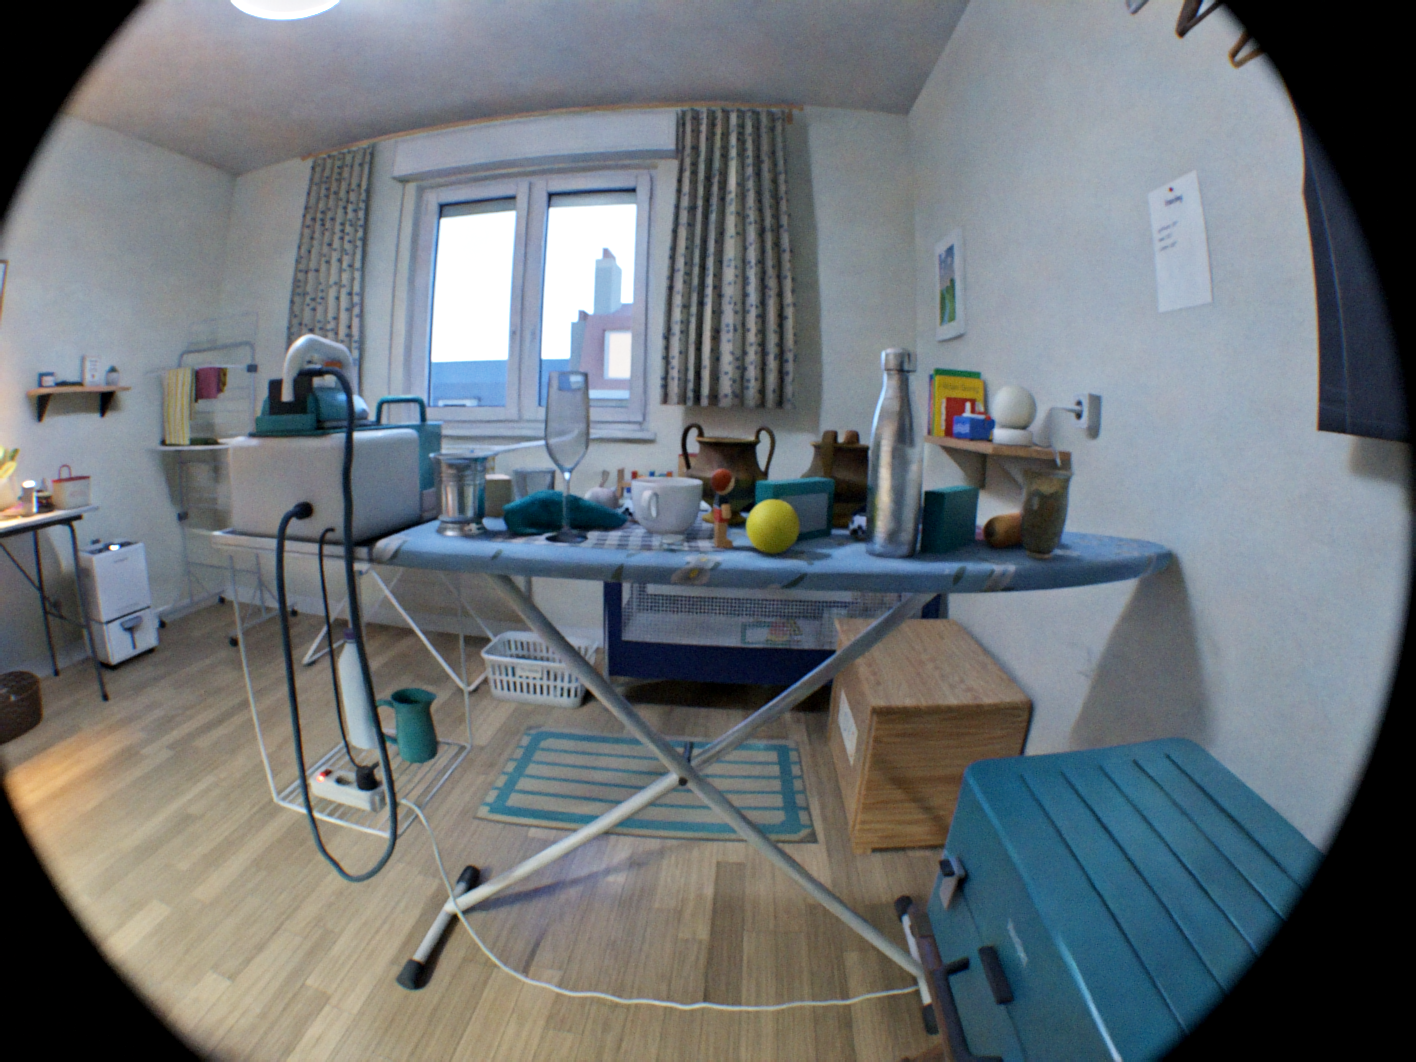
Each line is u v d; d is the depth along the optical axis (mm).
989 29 1446
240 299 2965
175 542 2770
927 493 832
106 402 2143
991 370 1815
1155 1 648
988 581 746
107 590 1978
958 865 589
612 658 2311
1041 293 1422
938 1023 497
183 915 907
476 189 2833
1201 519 802
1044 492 769
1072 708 1196
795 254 2701
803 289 2718
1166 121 754
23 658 1619
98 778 1263
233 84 1847
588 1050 845
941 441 1696
